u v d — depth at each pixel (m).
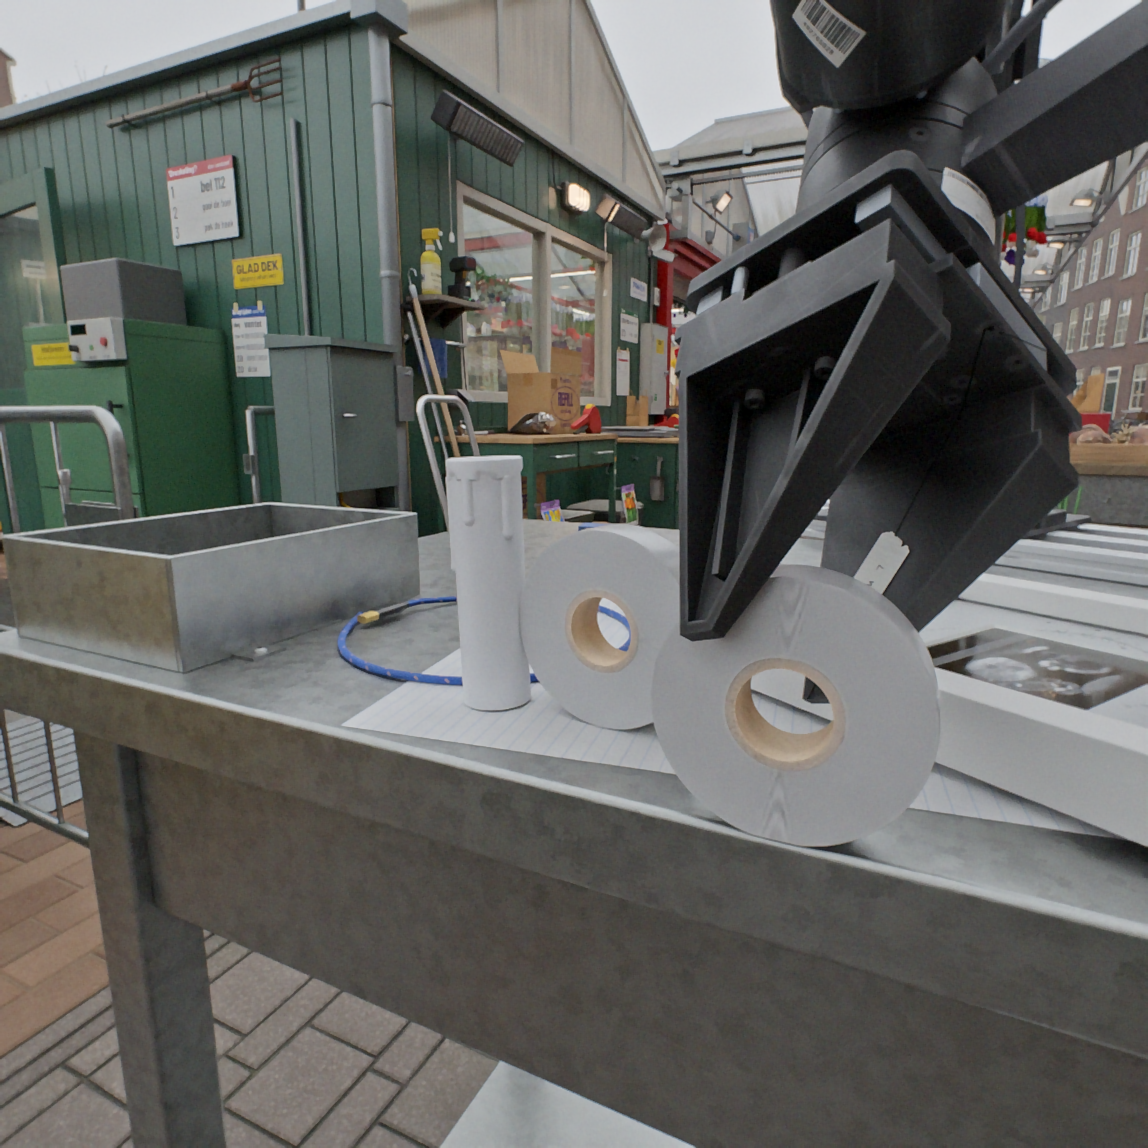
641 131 4.852
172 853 0.414
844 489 0.247
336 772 0.284
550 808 0.242
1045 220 5.691
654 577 0.260
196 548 0.492
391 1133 1.033
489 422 3.659
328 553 0.419
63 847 1.716
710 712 0.210
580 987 0.301
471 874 0.317
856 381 0.170
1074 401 2.613
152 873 0.427
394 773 0.271
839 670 0.192
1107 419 2.211
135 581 0.347
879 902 0.199
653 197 5.180
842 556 0.236
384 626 0.421
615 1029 0.297
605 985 0.296
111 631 0.362
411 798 0.269
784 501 0.179
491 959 0.321
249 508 0.527
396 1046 1.175
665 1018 0.285
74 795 1.935
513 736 0.276
